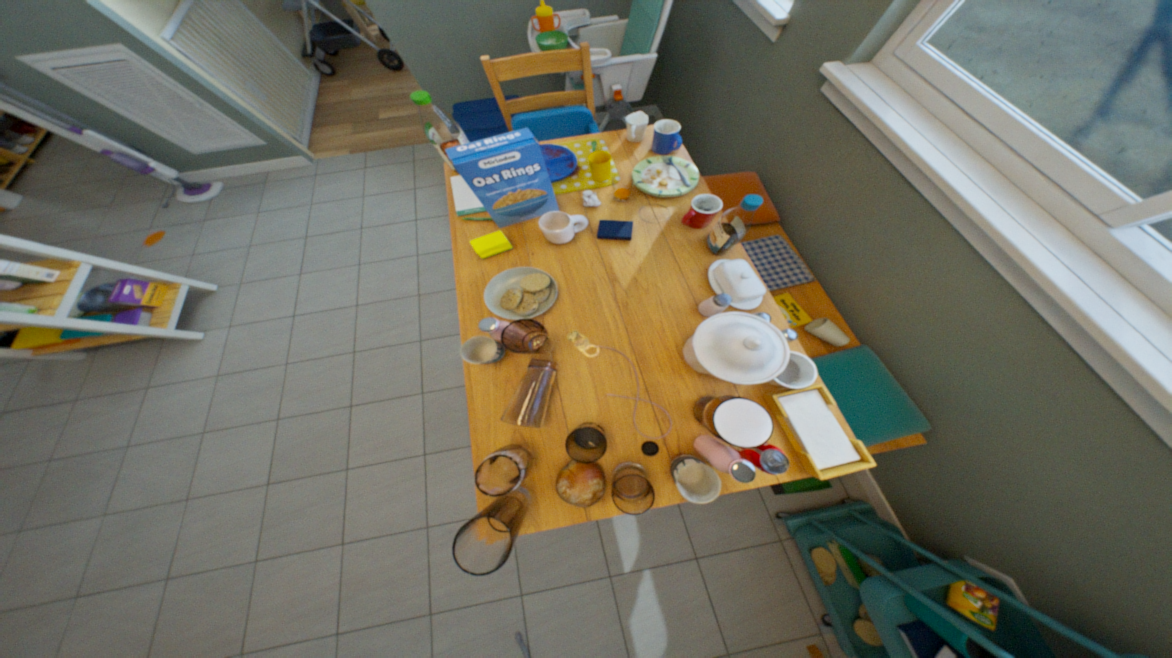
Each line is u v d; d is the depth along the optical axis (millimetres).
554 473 632
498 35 1544
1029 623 703
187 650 1070
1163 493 519
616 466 634
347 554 1170
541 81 1814
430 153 2095
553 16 1234
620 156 1013
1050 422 630
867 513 1068
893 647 704
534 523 597
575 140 1047
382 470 1287
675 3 1523
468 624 1075
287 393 1437
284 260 1758
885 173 801
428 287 1653
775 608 1066
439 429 1348
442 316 1577
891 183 793
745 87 1214
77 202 2008
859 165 861
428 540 1182
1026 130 598
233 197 1981
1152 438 513
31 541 1221
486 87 1790
